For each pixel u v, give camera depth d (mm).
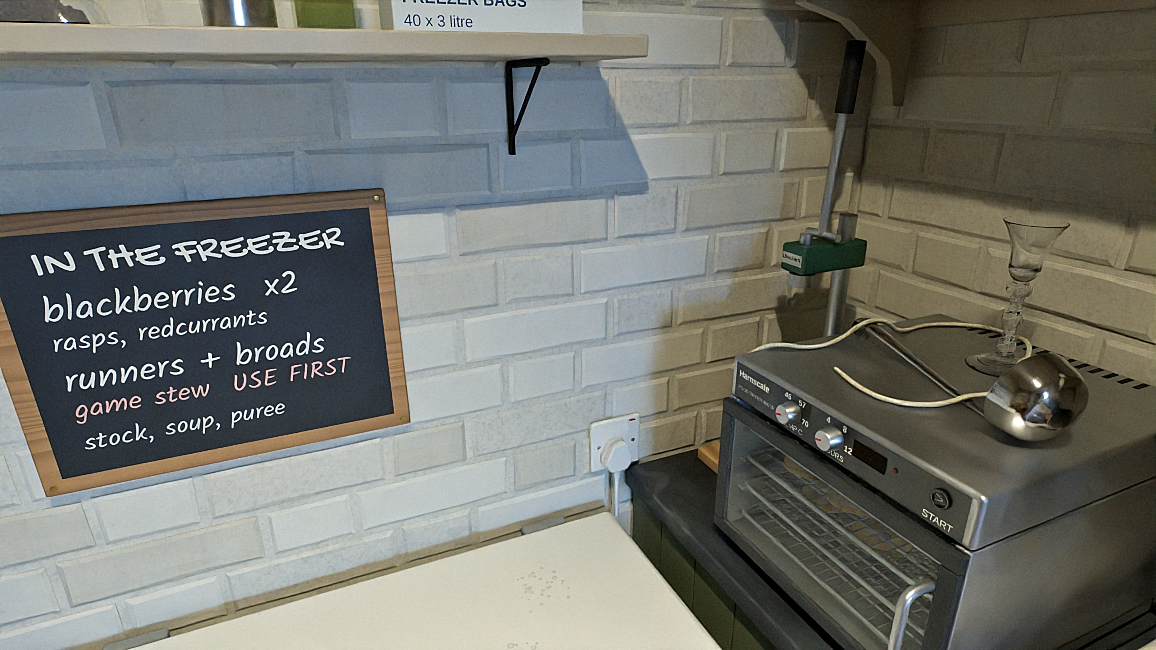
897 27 908
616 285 952
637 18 836
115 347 704
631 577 895
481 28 657
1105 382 721
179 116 672
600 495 1071
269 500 842
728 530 858
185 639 802
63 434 710
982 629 595
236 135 698
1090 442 603
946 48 913
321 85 716
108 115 651
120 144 662
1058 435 584
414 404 882
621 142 883
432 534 962
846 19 873
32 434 699
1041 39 797
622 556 934
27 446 715
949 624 566
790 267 939
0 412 691
